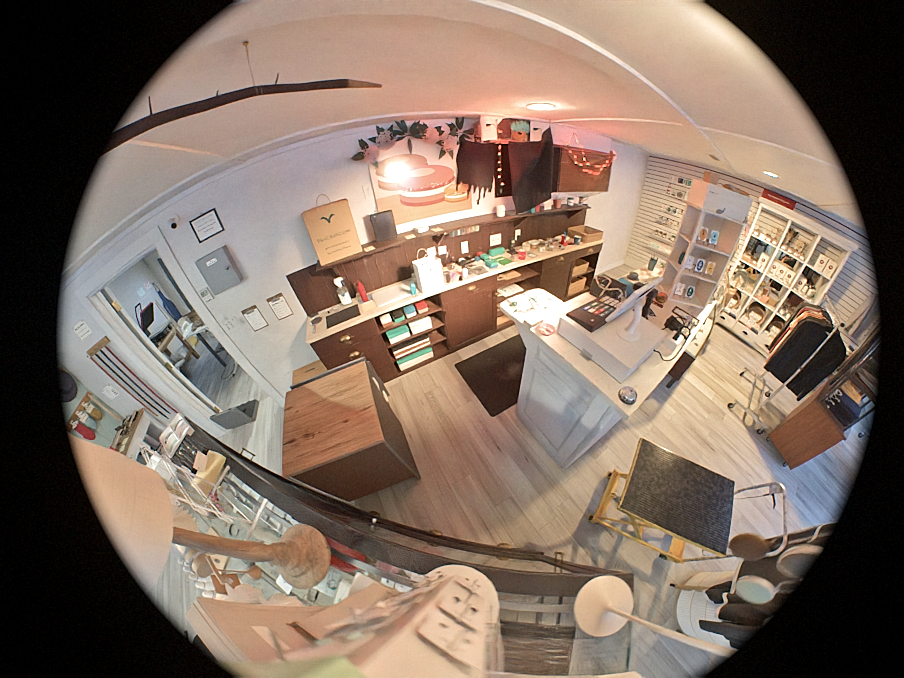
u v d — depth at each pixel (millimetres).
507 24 253
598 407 1008
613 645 592
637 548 1035
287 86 242
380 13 183
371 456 1113
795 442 905
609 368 921
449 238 2086
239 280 1249
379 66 421
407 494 1517
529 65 488
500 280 2416
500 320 2765
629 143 1990
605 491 1299
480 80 643
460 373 2375
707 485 781
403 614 138
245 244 1206
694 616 463
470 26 276
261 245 1282
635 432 1699
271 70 251
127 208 380
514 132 1454
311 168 1187
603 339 954
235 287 1309
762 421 1399
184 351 2728
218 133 407
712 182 819
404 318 2022
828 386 768
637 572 914
